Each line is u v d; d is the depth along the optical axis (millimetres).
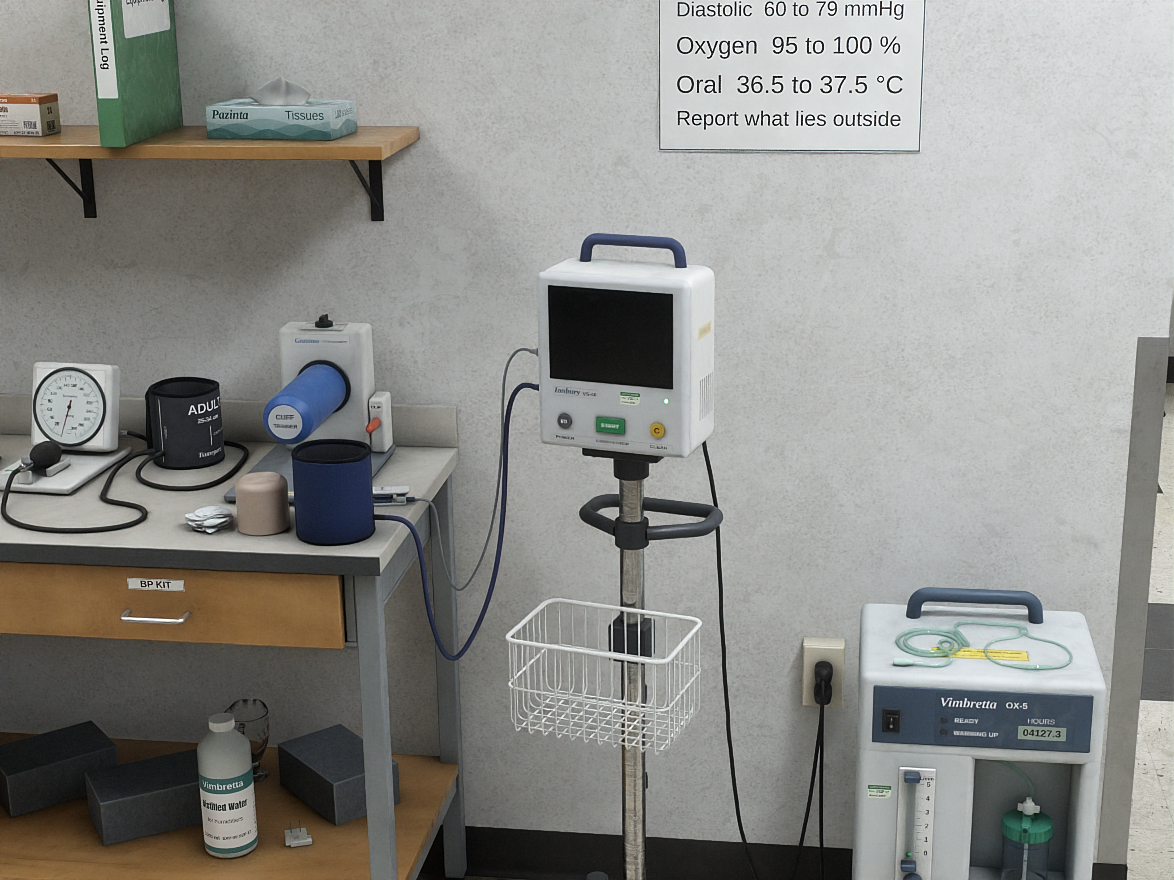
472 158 3047
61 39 3089
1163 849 3496
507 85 3003
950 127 2920
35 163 3161
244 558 2690
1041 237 2950
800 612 3201
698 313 2552
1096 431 3031
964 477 3086
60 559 2734
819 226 2997
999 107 2900
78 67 3099
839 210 2985
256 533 2750
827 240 3002
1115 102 2872
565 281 2570
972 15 2865
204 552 2696
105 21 2782
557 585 3252
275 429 2869
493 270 3099
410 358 3167
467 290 3116
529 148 3028
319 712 3397
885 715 2777
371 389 3089
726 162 2988
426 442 3181
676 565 3208
